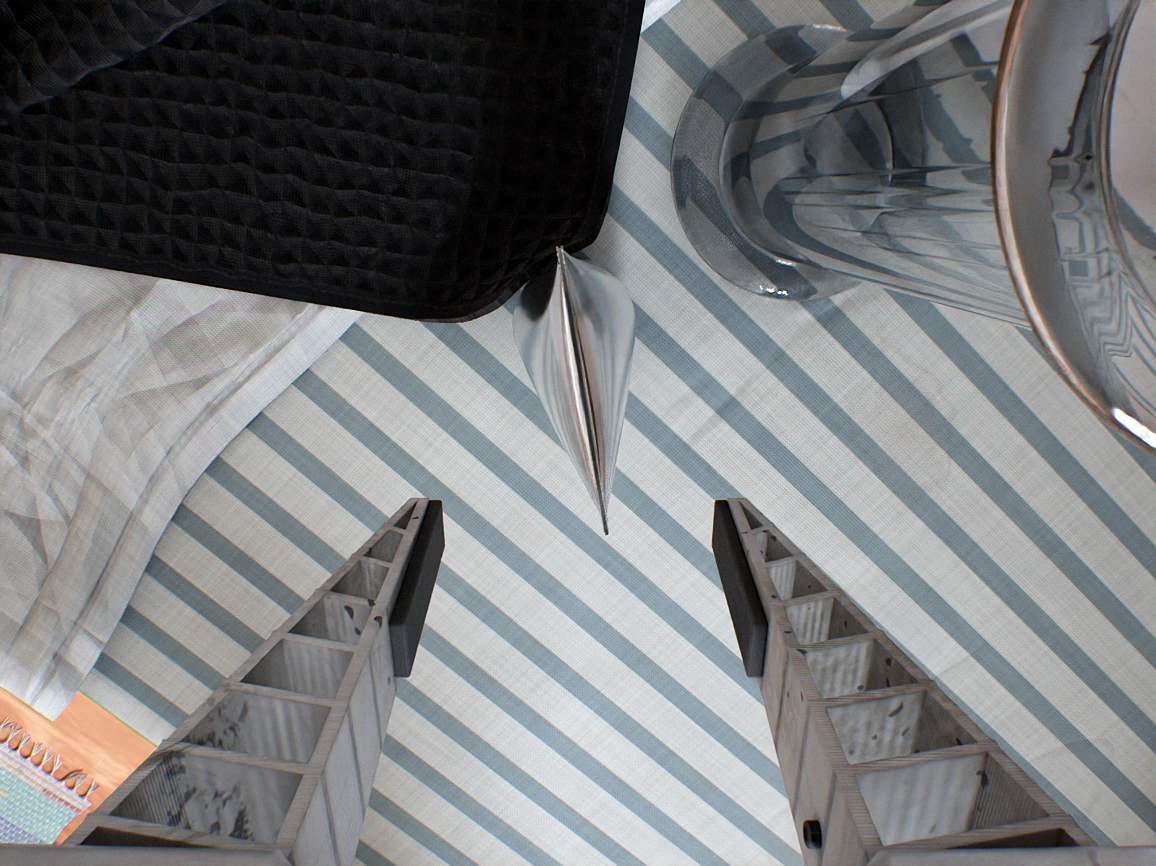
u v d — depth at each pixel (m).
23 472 0.280
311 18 0.244
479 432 0.283
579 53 0.247
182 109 0.250
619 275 0.270
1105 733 0.318
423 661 0.304
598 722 0.312
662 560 0.296
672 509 0.291
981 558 0.298
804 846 0.087
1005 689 0.312
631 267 0.270
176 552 0.292
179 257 0.260
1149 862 0.063
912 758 0.078
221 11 0.243
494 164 0.255
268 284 0.262
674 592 0.299
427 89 0.248
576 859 0.328
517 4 0.243
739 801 0.323
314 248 0.260
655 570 0.297
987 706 0.314
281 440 0.282
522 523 0.291
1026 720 0.316
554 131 0.253
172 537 0.290
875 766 0.077
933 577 0.300
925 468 0.289
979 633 0.306
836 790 0.076
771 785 0.321
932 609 0.303
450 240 0.261
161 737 0.312
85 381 0.272
